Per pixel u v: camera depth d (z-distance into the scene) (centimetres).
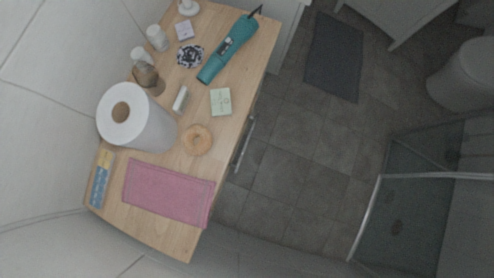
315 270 100.5
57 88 38.7
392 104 149.0
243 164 143.3
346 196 140.0
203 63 67.9
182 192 61.5
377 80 151.6
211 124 65.3
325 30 156.1
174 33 69.5
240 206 139.7
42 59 31.5
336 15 159.4
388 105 148.9
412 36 159.3
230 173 142.5
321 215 138.6
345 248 134.8
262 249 114.9
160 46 64.5
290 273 88.3
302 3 70.7
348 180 141.5
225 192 140.9
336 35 155.6
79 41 39.8
